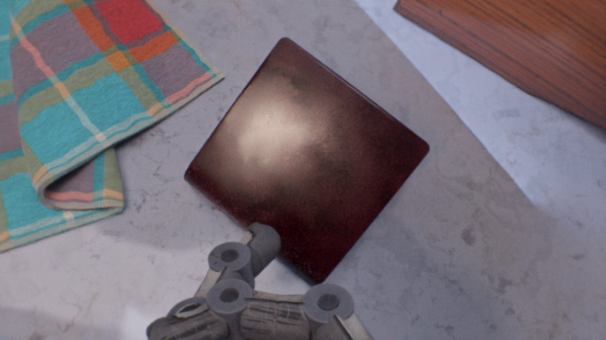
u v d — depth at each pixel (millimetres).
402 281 265
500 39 314
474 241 285
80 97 251
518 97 340
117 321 226
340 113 230
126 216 247
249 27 314
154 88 275
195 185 245
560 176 319
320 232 237
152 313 231
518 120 331
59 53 254
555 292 282
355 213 234
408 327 255
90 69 258
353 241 236
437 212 287
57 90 248
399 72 325
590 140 339
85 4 269
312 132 232
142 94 269
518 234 293
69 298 225
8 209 232
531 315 273
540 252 291
